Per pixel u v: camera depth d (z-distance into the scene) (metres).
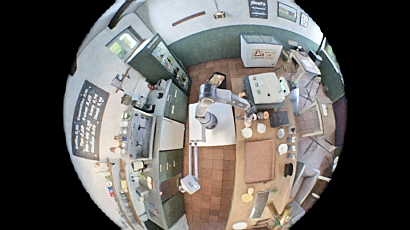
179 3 0.739
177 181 1.429
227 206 1.122
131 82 1.183
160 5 0.664
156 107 1.372
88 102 0.393
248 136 0.749
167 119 1.436
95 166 0.326
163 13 0.914
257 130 0.759
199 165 1.667
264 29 1.148
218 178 1.452
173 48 2.037
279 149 0.583
